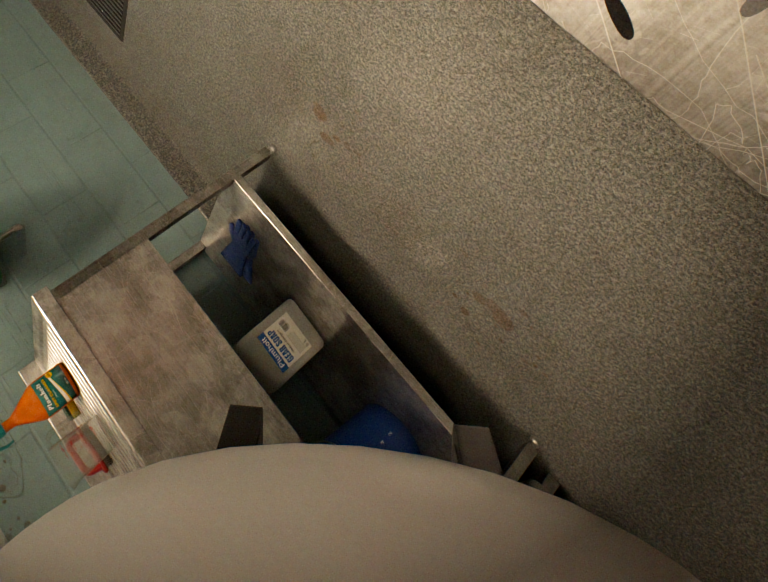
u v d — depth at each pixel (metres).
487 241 1.826
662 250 1.449
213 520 0.050
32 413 1.934
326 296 2.165
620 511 1.883
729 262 1.350
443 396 2.287
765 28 0.321
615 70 0.385
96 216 2.750
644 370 1.618
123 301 1.969
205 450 1.792
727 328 1.413
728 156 0.358
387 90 1.868
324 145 2.190
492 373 2.044
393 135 1.926
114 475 2.195
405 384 2.036
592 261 1.597
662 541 1.811
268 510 0.050
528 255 1.738
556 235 1.644
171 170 2.935
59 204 2.746
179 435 1.800
